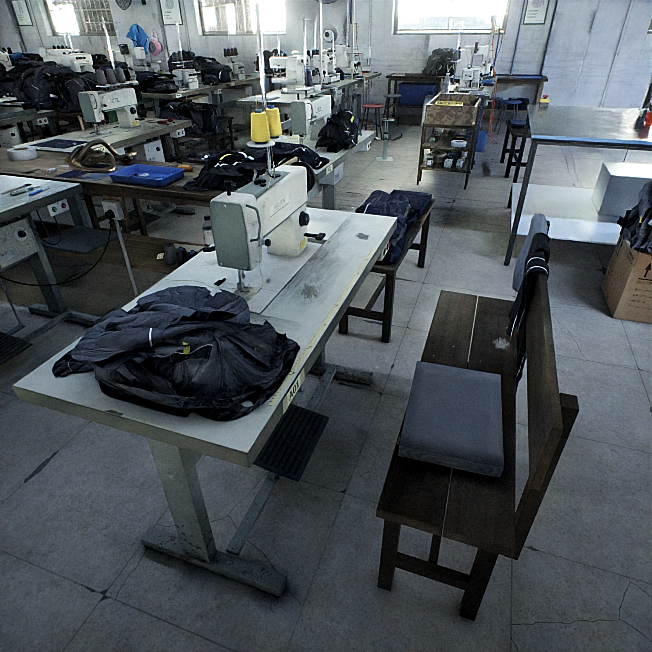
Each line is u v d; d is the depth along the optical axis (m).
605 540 1.439
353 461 1.709
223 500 1.572
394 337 2.391
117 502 1.568
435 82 7.965
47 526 1.495
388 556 1.220
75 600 1.300
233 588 1.324
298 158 2.397
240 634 1.224
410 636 1.216
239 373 0.925
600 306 2.638
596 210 3.328
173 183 2.176
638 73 6.987
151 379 0.889
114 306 2.681
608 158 5.575
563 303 2.670
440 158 4.660
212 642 1.208
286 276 1.344
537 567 1.369
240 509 1.542
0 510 1.546
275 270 1.378
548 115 3.193
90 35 9.811
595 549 1.414
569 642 1.202
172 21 8.919
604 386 2.053
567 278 2.934
